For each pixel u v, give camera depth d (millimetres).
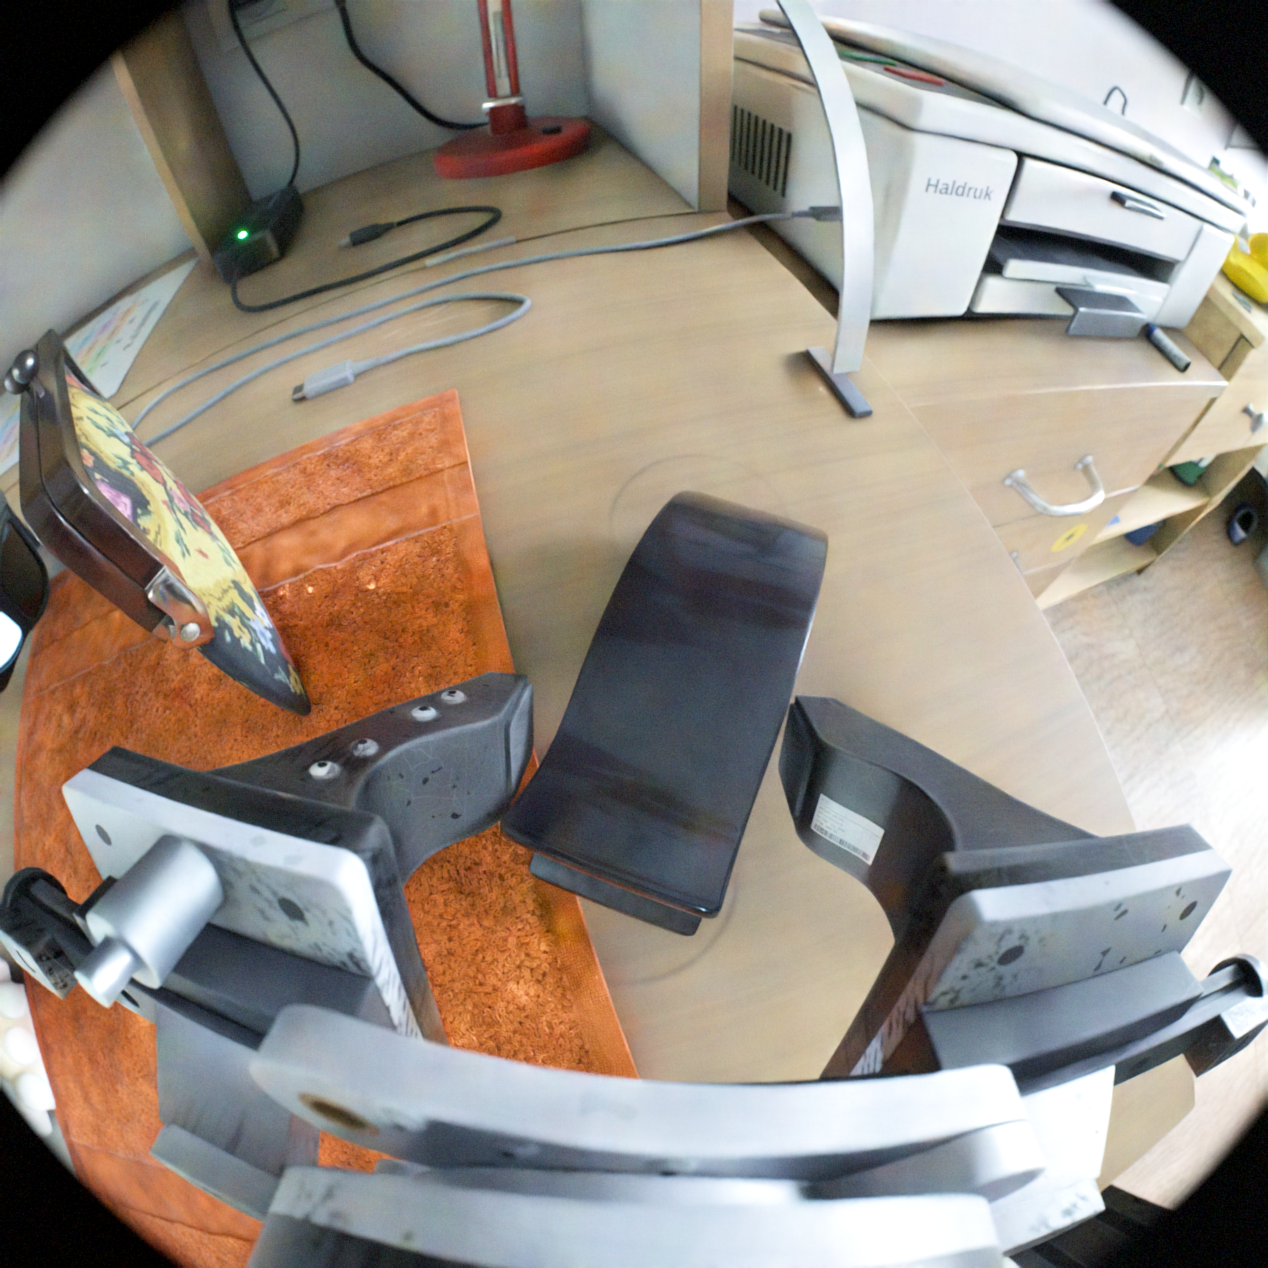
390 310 241
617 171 313
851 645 155
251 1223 75
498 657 153
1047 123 176
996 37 334
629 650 112
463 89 342
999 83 167
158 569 83
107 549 71
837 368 195
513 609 164
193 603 91
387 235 288
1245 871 690
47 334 93
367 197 334
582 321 224
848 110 126
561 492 182
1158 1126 78
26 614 150
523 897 125
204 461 204
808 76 216
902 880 80
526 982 116
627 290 235
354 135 345
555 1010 113
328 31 240
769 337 216
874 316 288
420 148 383
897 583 164
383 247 280
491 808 98
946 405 272
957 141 185
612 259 249
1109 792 131
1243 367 315
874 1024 52
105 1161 72
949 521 173
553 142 316
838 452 187
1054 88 215
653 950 123
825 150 243
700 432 192
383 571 166
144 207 295
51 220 236
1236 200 184
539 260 250
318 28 233
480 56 316
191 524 121
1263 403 393
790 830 135
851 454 186
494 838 132
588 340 218
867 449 187
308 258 289
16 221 206
